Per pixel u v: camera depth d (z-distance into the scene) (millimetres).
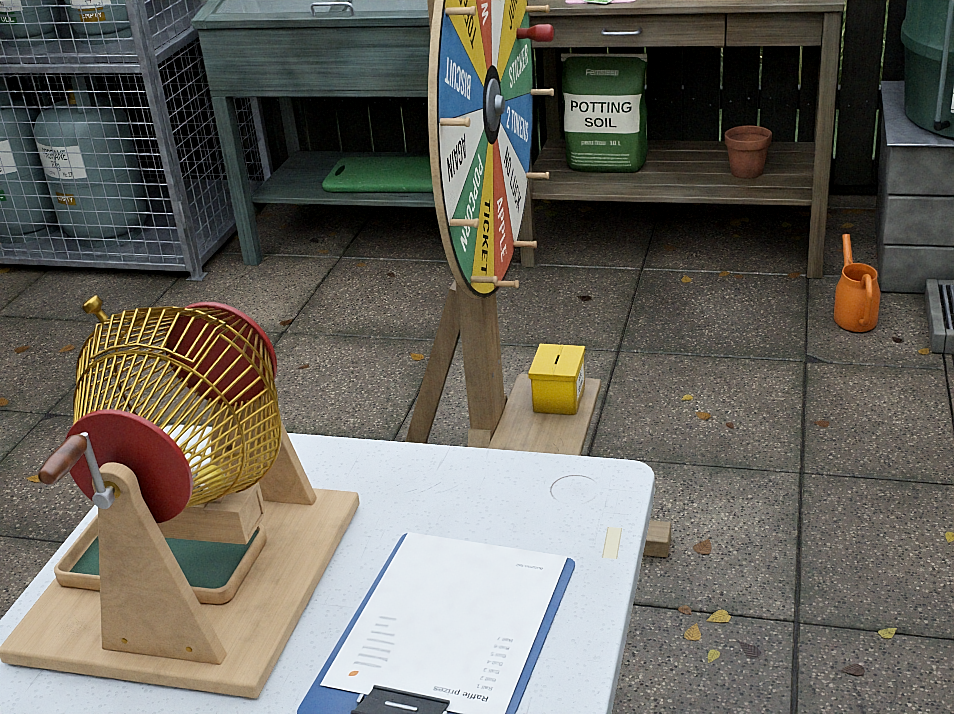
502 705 1281
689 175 3728
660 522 2615
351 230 4182
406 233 4124
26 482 3029
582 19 3401
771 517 2668
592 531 1524
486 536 1533
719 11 3257
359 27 3481
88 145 3885
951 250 3375
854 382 3103
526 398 2212
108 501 1218
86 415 1243
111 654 1368
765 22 3280
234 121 3775
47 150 3907
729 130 3683
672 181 3699
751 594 2464
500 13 1881
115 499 1244
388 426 3109
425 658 1350
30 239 4182
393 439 3065
